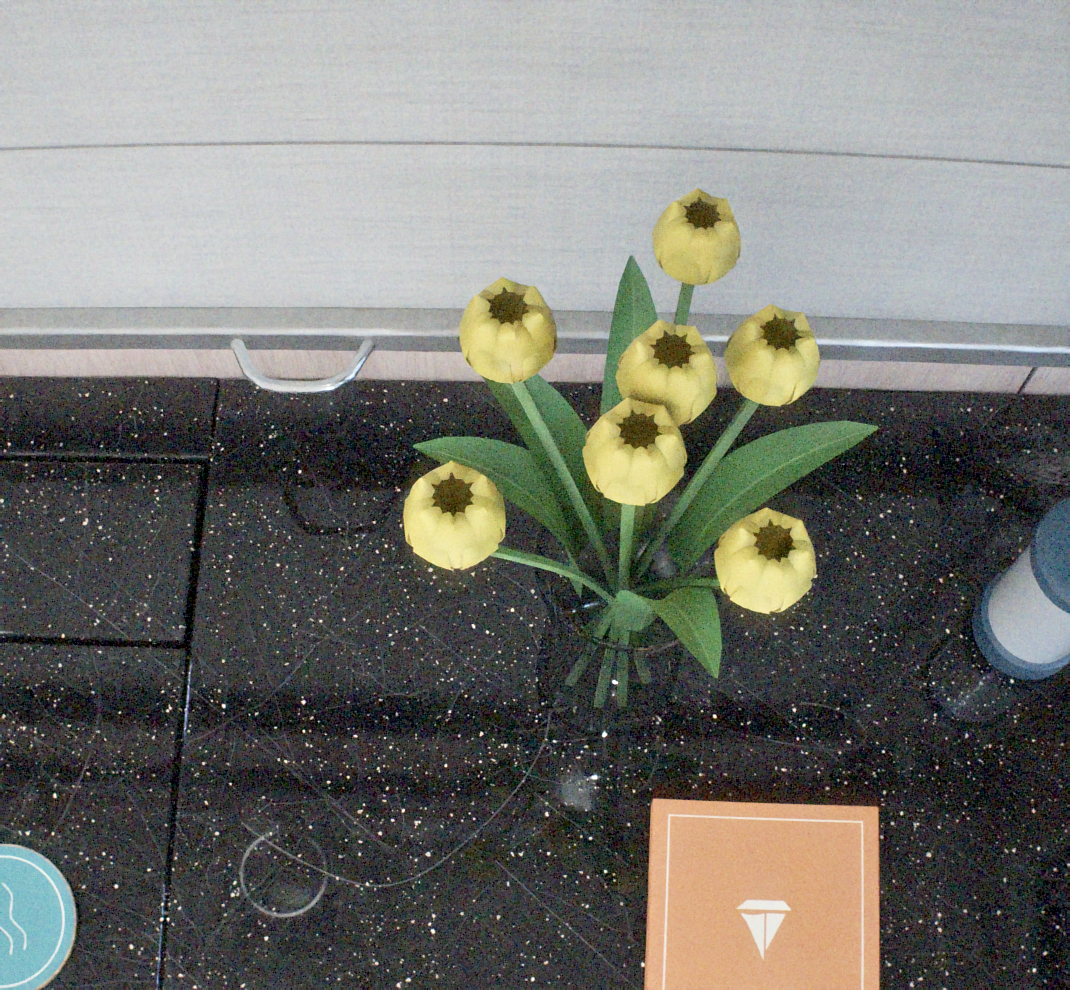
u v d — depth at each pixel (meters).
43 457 0.953
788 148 0.708
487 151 0.715
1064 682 0.883
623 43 0.642
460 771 0.863
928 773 0.860
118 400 0.966
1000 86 0.655
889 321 0.849
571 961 0.816
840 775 0.860
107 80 0.667
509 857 0.842
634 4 0.618
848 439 0.620
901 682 0.884
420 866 0.839
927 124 0.685
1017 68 0.643
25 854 0.835
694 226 0.626
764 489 0.644
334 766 0.864
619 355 0.658
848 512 0.931
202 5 0.620
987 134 0.689
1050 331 0.847
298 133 0.706
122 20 0.628
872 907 0.813
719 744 0.869
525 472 0.648
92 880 0.834
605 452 0.522
